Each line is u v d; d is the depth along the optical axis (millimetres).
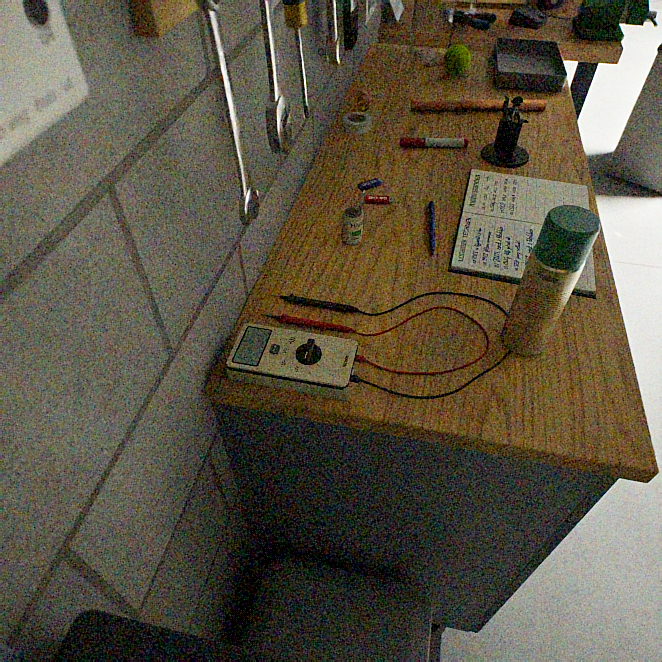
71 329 357
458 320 696
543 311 590
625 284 2093
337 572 927
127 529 485
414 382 624
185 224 501
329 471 717
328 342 628
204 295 575
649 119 2387
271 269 767
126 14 361
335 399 607
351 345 625
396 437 614
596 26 1464
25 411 326
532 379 628
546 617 1258
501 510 692
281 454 710
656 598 1288
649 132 2417
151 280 454
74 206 340
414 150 1016
